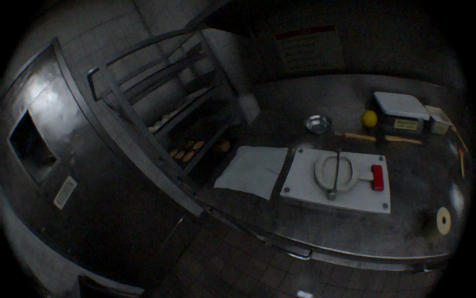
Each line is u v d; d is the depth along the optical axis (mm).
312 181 306
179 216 1064
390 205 162
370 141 300
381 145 267
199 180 811
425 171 121
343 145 347
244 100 799
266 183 369
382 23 134
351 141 341
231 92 700
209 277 823
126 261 653
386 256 101
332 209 245
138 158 797
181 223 1078
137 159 792
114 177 669
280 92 610
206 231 1193
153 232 873
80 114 459
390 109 229
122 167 712
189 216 1135
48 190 280
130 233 726
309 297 463
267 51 512
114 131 654
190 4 433
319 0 226
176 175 1035
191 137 849
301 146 427
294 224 265
